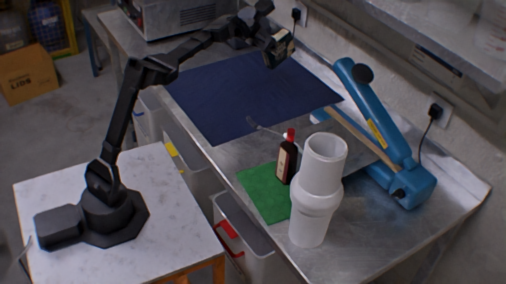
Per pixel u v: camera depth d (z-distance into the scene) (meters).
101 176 1.085
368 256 1.065
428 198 1.190
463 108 1.174
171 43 1.751
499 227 1.207
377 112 1.188
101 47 3.354
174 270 1.066
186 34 1.812
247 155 1.301
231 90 1.533
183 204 1.220
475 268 1.334
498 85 0.818
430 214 1.174
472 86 1.139
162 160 1.340
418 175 1.150
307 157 0.898
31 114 2.716
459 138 1.235
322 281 1.007
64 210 1.106
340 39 1.530
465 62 0.866
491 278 1.288
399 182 1.152
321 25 1.590
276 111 1.461
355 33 1.438
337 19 1.487
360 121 1.453
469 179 1.229
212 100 1.485
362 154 1.240
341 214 1.158
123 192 1.129
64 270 1.038
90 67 3.140
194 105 1.459
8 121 2.653
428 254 1.403
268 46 1.282
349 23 1.456
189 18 1.761
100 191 1.070
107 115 2.748
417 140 1.359
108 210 1.083
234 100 1.491
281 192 1.197
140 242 1.118
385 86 1.424
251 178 1.228
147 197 1.229
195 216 1.192
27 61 2.928
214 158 1.284
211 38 1.159
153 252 1.099
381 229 1.128
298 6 1.645
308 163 0.901
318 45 1.646
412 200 1.135
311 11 1.610
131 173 1.292
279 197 1.184
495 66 0.853
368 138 1.307
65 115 2.726
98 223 1.092
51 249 1.069
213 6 1.788
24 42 3.058
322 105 1.502
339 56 1.567
